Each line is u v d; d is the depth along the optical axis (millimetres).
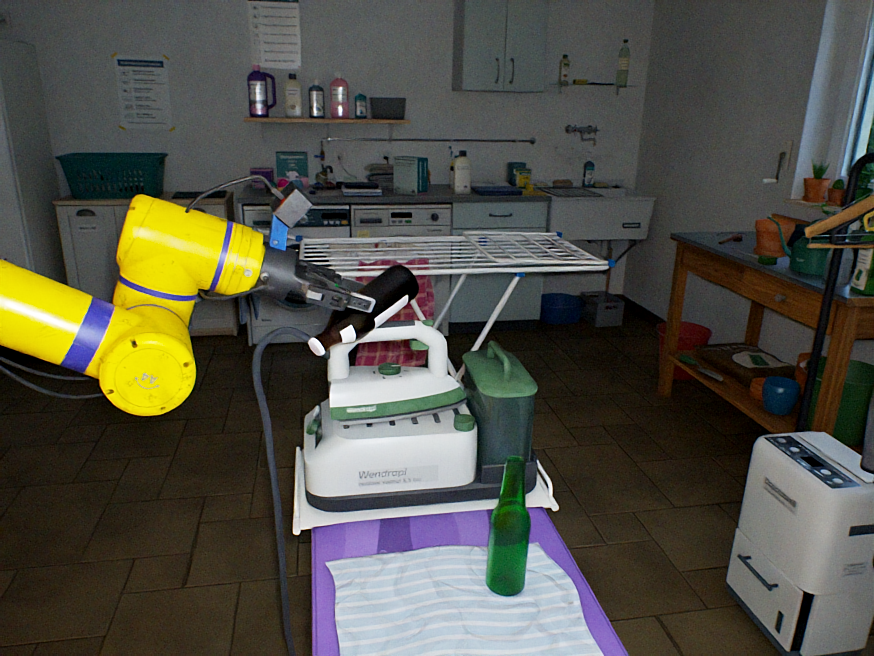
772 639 1845
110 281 3991
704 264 3063
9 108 3459
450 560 971
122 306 853
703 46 3910
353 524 1056
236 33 4057
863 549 1685
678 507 2528
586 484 2667
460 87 4125
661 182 4447
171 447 2884
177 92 4102
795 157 3200
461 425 1088
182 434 3000
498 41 4027
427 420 1128
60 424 3065
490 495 1125
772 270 2545
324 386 3530
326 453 1062
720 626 1949
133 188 3892
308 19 4102
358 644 817
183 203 3914
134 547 2239
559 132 4602
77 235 3876
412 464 1081
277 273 916
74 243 3887
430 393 1134
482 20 3973
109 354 725
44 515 2399
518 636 835
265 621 1934
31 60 3758
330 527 1051
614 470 2774
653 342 4288
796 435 1908
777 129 3318
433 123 4434
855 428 2471
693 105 4038
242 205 3858
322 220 3904
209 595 2031
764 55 3390
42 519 2376
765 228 2742
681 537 2350
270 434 1151
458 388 1170
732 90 3659
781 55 3268
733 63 3640
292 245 3876
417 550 991
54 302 718
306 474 1080
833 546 1664
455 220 4057
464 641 826
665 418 3245
